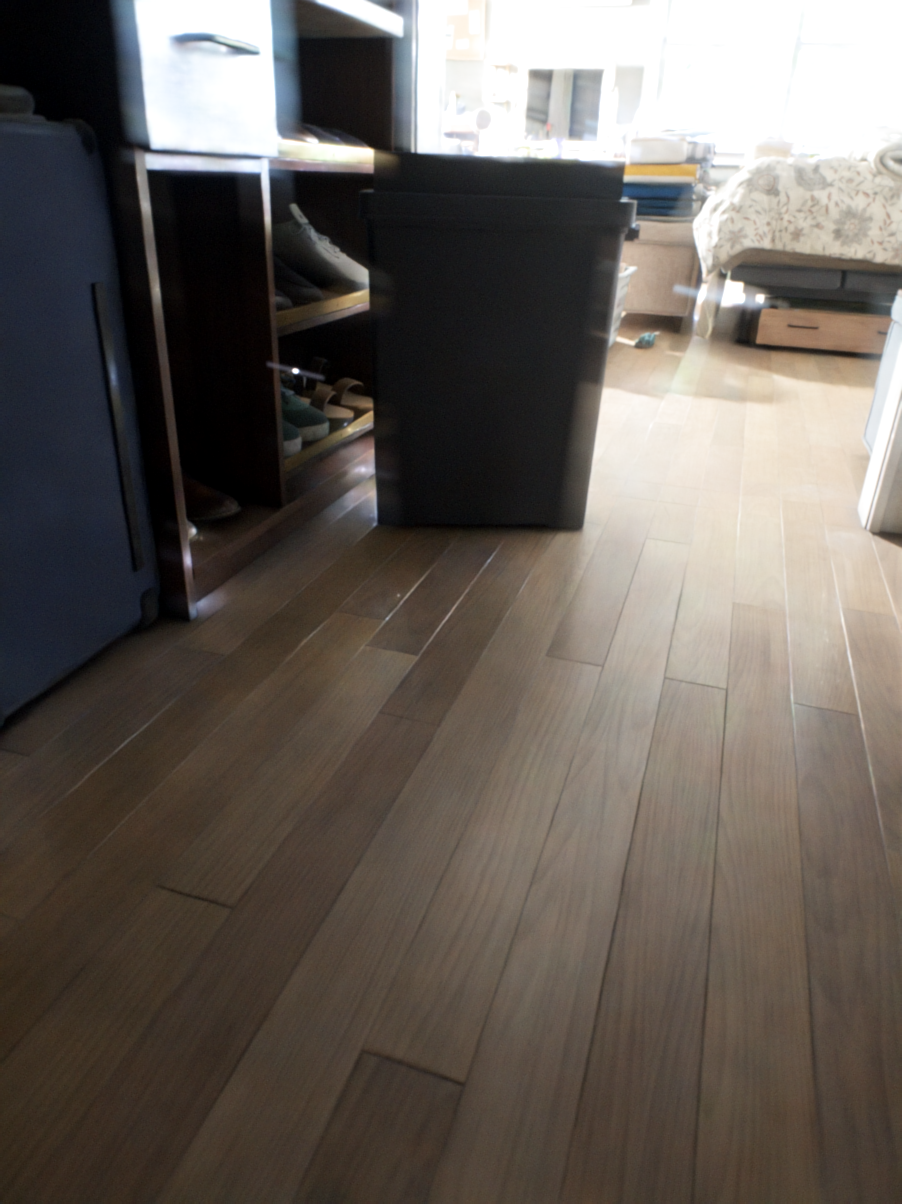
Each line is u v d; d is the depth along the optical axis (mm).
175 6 975
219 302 1342
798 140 5724
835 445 2246
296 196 1739
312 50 1613
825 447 2225
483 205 1357
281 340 1883
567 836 869
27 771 934
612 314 1461
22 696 998
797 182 3141
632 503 1785
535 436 1551
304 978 706
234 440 1440
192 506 1385
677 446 2187
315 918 763
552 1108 614
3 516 926
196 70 1029
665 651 1222
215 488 1494
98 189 978
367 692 1099
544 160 1354
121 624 1151
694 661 1198
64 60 960
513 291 1431
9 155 855
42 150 893
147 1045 647
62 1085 617
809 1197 565
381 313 1438
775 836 880
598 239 1399
